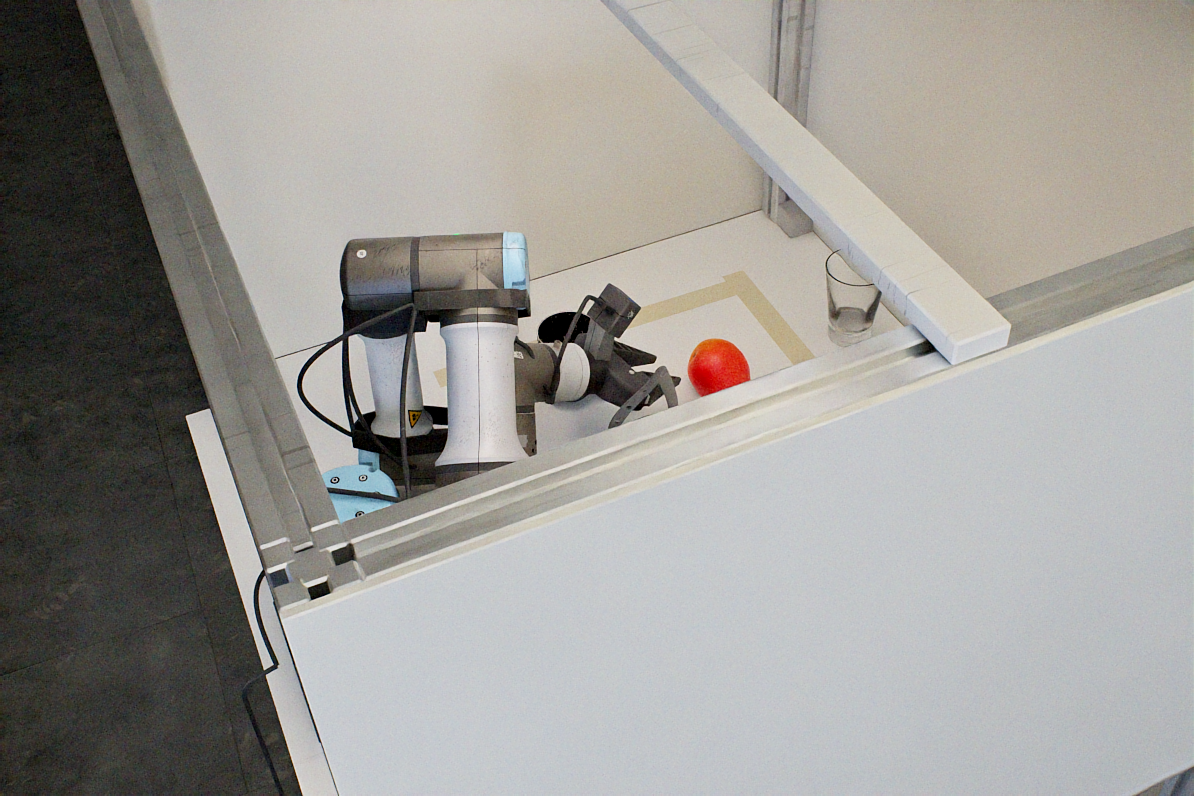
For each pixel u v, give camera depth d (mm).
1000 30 1339
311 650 612
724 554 706
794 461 680
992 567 841
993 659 924
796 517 713
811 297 1747
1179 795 1395
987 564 835
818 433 674
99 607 2395
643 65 1653
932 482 749
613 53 1623
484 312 1225
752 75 1736
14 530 2537
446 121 1582
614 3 980
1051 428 767
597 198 1753
